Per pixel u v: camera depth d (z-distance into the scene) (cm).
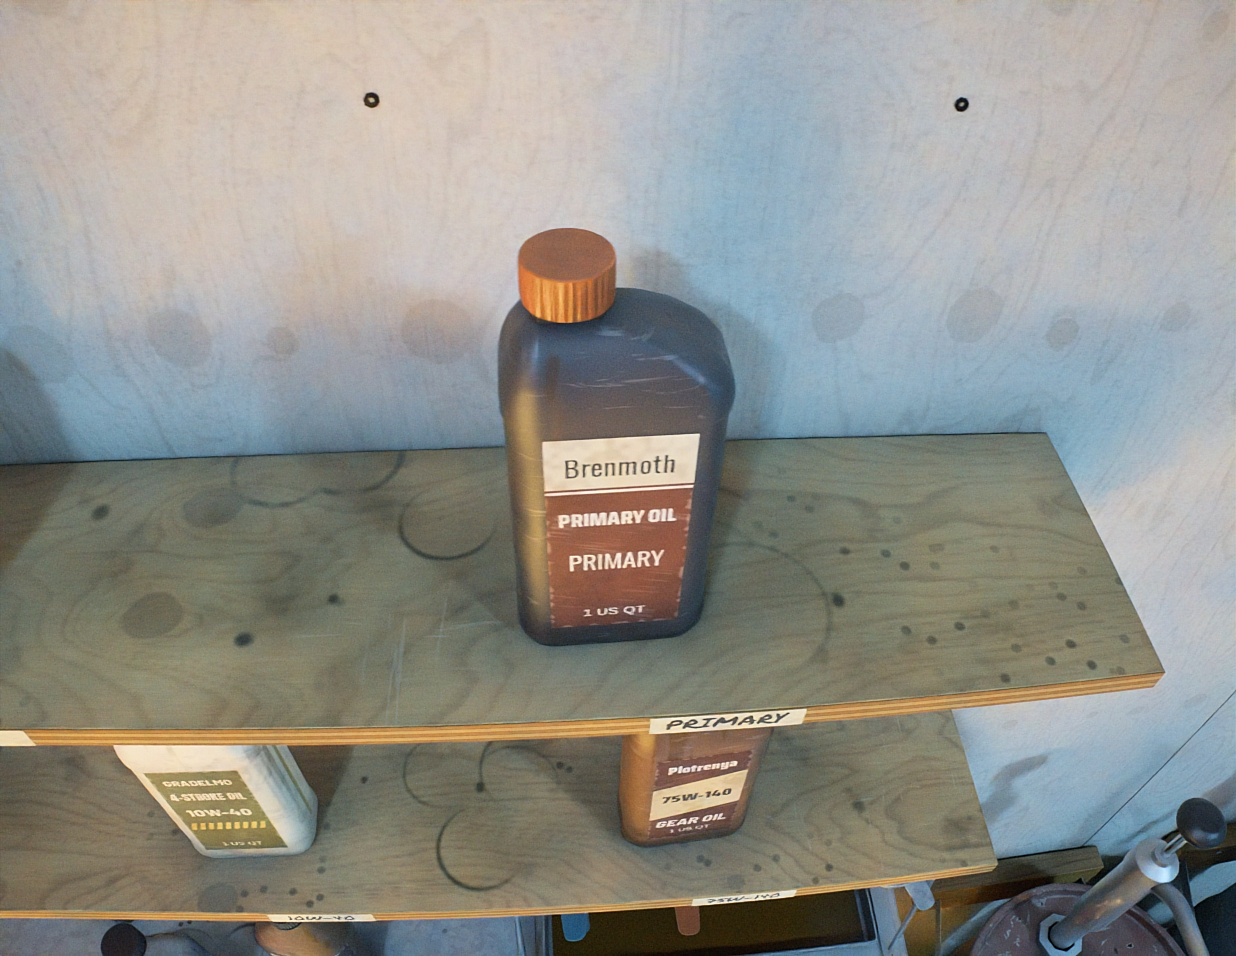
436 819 74.2
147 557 54.0
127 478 58.4
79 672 48.2
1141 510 73.3
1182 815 88.6
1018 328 58.1
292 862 70.8
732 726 49.7
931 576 55.4
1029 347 59.4
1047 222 52.3
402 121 45.1
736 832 74.4
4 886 67.2
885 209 51.1
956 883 130.6
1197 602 85.1
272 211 48.0
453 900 69.6
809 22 43.0
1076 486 70.2
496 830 73.8
